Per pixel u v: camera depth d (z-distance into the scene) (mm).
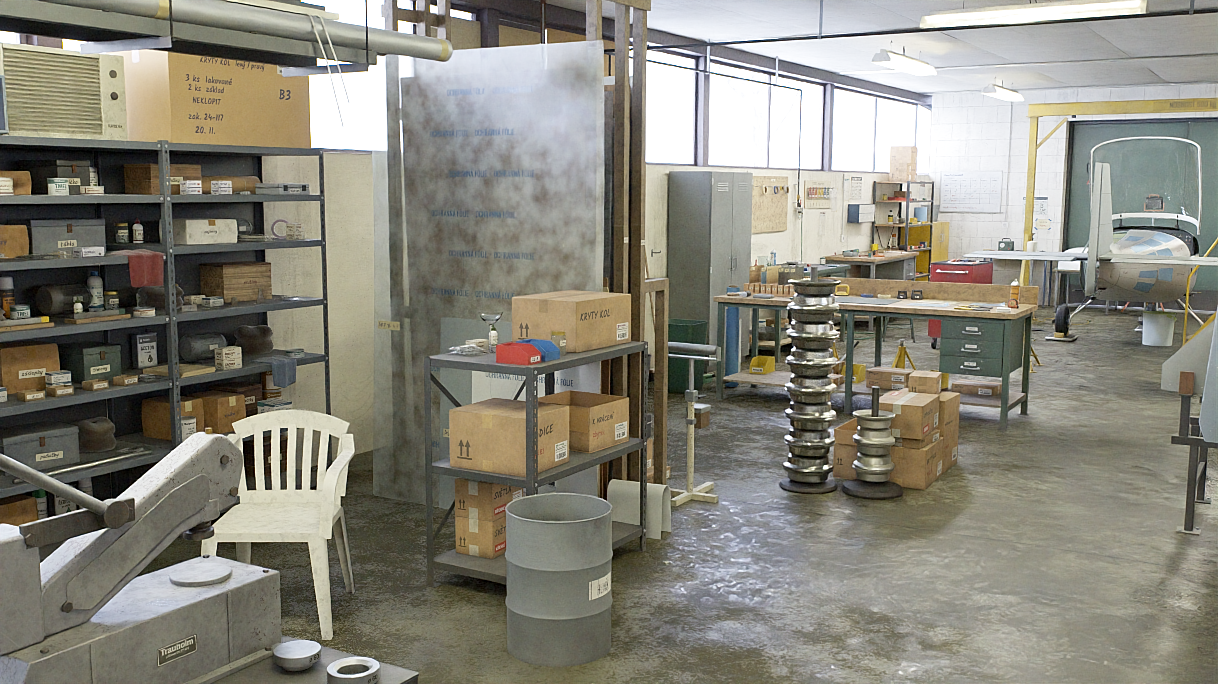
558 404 5380
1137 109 14550
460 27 8605
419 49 5332
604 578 4366
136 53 5716
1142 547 5784
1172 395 10050
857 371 9782
